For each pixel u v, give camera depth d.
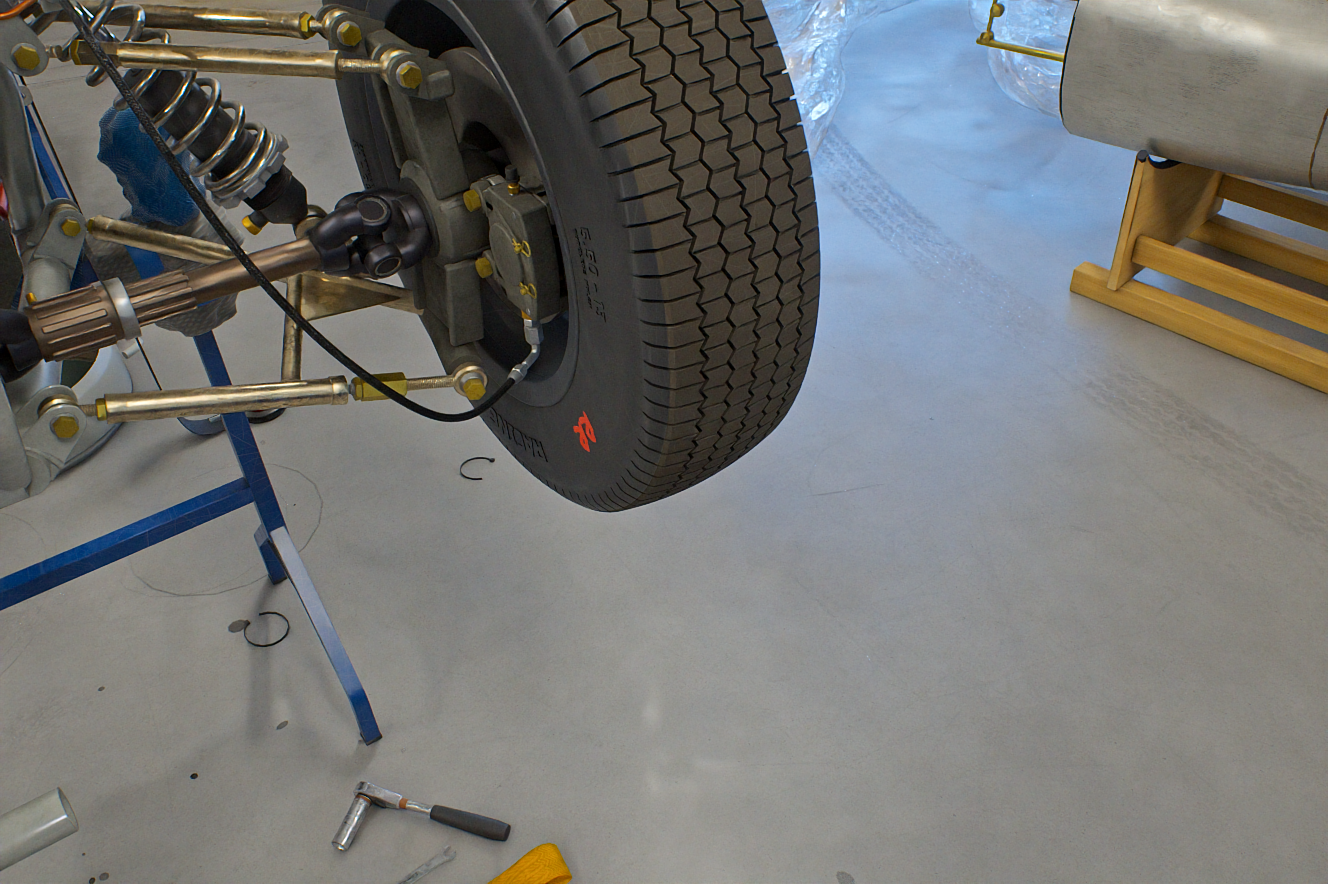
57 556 1.282
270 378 2.104
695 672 1.522
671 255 0.705
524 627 1.599
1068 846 1.300
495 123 0.875
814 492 1.787
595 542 1.724
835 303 2.206
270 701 1.519
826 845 1.316
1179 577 1.611
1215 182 2.218
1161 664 1.494
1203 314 2.028
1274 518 1.692
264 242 2.512
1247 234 2.235
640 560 1.690
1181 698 1.450
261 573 1.708
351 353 2.155
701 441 0.821
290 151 2.878
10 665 1.592
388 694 1.519
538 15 0.687
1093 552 1.657
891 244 2.370
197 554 1.748
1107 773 1.371
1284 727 1.409
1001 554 1.663
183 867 1.335
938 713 1.451
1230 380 1.956
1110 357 2.025
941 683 1.487
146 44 0.791
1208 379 1.961
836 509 1.754
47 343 0.769
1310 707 1.430
